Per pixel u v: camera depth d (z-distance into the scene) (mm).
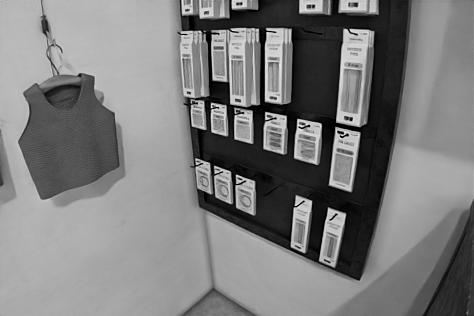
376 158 712
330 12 647
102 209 950
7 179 682
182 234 1301
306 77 781
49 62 705
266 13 787
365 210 780
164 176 1141
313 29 714
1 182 630
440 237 697
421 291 780
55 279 849
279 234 1057
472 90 546
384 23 600
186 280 1401
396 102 632
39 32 661
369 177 758
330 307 1059
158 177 1118
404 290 820
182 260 1342
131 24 868
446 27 538
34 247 777
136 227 1085
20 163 704
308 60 759
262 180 1018
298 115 836
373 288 897
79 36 751
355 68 623
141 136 1013
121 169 978
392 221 782
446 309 479
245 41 775
